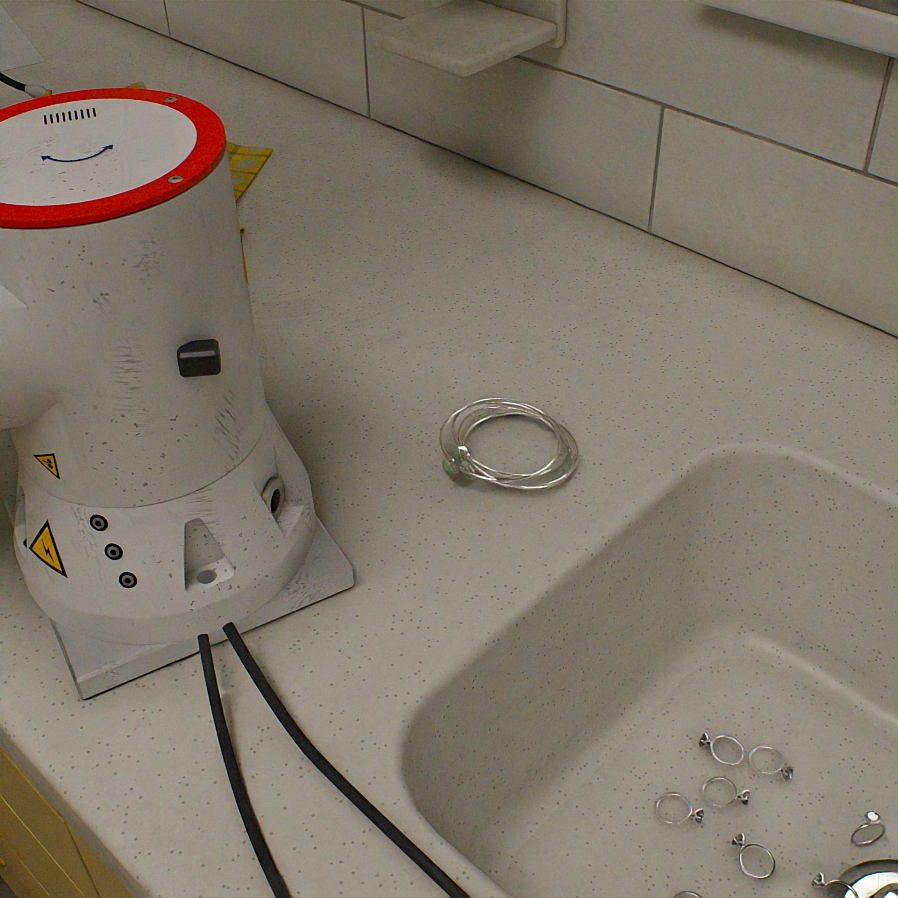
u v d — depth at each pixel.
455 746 0.543
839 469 0.624
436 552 0.579
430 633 0.538
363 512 0.602
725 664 0.686
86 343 0.424
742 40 0.690
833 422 0.654
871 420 0.655
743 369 0.695
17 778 0.709
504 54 0.743
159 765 0.483
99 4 1.204
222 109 1.004
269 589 0.530
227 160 0.441
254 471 0.512
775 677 0.677
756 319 0.737
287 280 0.781
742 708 0.660
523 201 0.864
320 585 0.546
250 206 0.864
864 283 0.714
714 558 0.673
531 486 0.610
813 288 0.743
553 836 0.599
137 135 0.441
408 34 0.758
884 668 0.647
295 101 1.015
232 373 0.475
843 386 0.681
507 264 0.793
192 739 0.493
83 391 0.439
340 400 0.677
